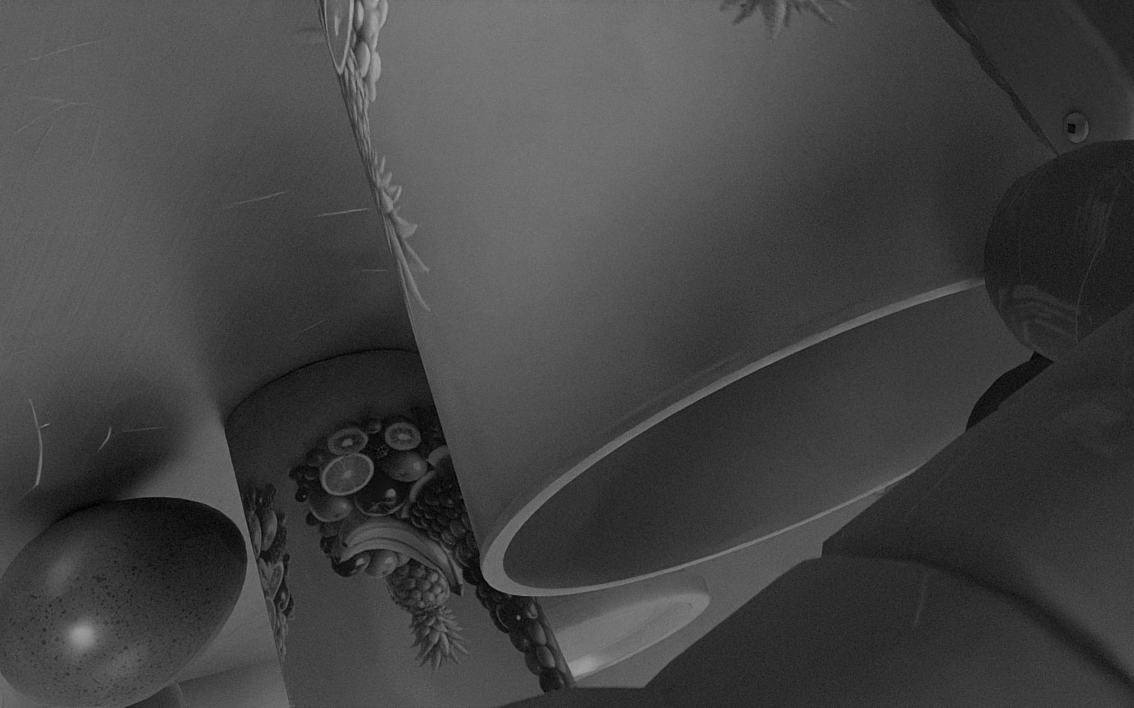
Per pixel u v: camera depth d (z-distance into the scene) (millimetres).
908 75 137
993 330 183
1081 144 252
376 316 381
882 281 124
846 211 127
